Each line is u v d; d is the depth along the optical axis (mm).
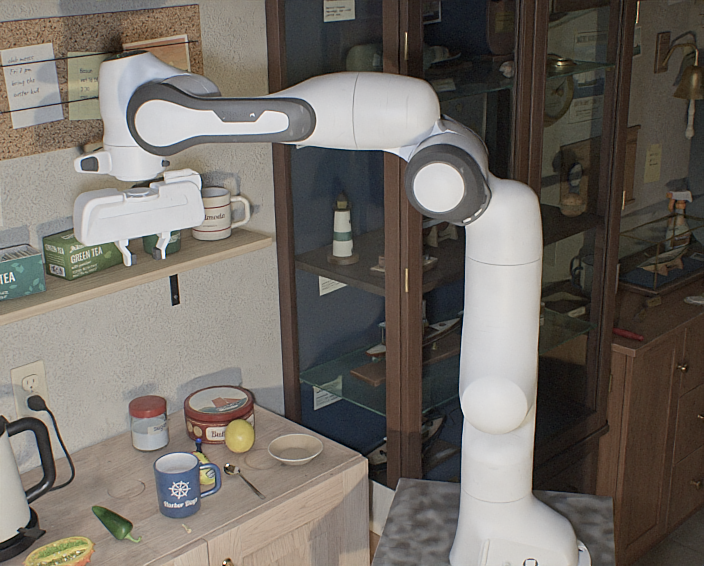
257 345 2423
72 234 1903
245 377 2420
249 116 1401
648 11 3296
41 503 1928
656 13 3334
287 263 2358
